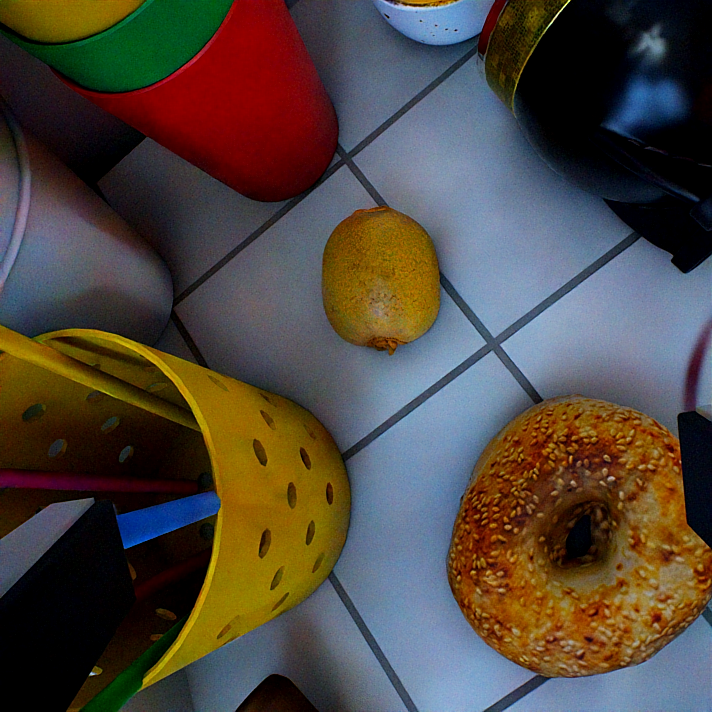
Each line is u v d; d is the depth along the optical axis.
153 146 0.355
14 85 0.326
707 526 0.066
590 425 0.235
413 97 0.314
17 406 0.230
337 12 0.334
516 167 0.293
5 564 0.061
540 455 0.240
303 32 0.338
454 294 0.291
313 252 0.316
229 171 0.284
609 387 0.266
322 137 0.301
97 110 0.365
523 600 0.232
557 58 0.215
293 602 0.262
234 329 0.322
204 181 0.341
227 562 0.181
